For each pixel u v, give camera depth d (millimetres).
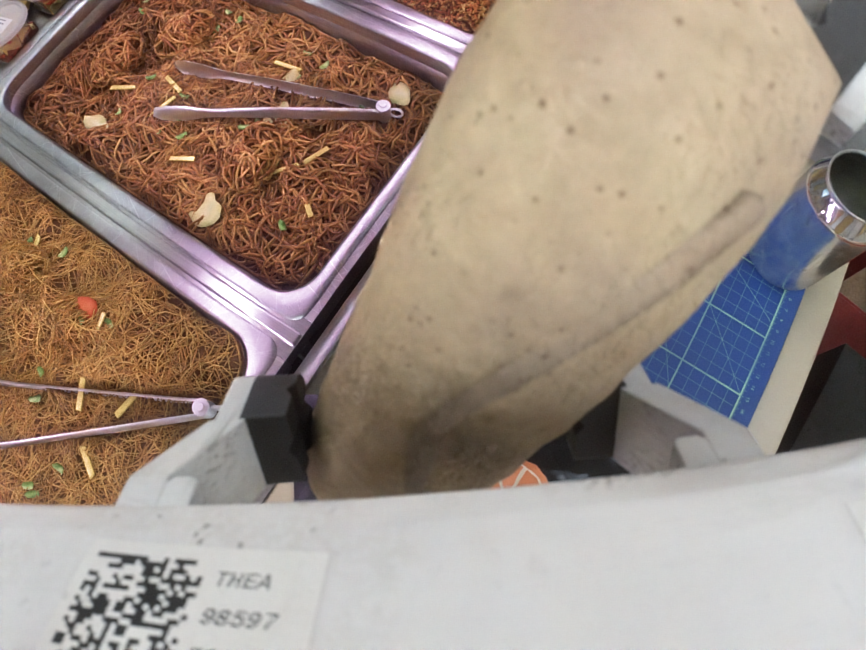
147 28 666
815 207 329
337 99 612
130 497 91
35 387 491
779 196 59
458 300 70
